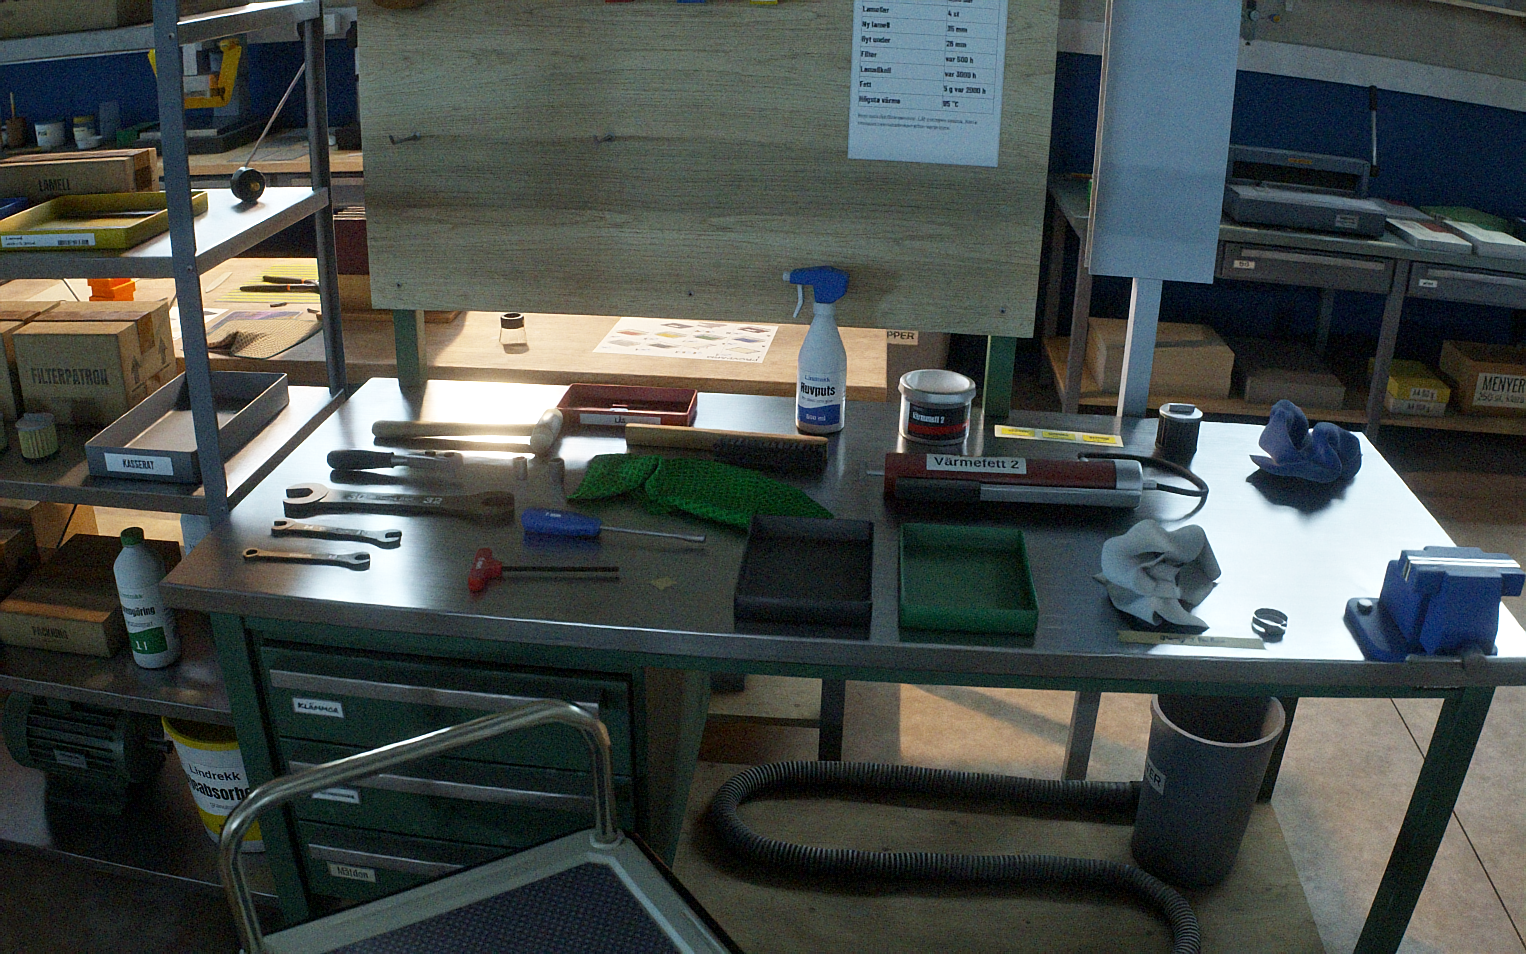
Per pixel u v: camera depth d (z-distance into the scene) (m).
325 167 1.876
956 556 1.495
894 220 1.784
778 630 1.333
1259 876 1.937
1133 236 1.858
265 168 3.841
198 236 1.586
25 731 2.020
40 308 1.910
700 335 2.253
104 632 1.849
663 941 1.183
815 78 1.710
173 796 2.127
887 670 1.382
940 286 1.818
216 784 1.933
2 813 2.012
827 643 1.321
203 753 1.903
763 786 2.131
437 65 1.732
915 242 1.794
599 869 1.276
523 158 1.782
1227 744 1.786
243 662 1.441
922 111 1.717
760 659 1.334
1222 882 1.927
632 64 1.718
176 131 1.414
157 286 2.530
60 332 1.784
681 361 2.121
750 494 1.625
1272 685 1.360
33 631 1.857
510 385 1.993
